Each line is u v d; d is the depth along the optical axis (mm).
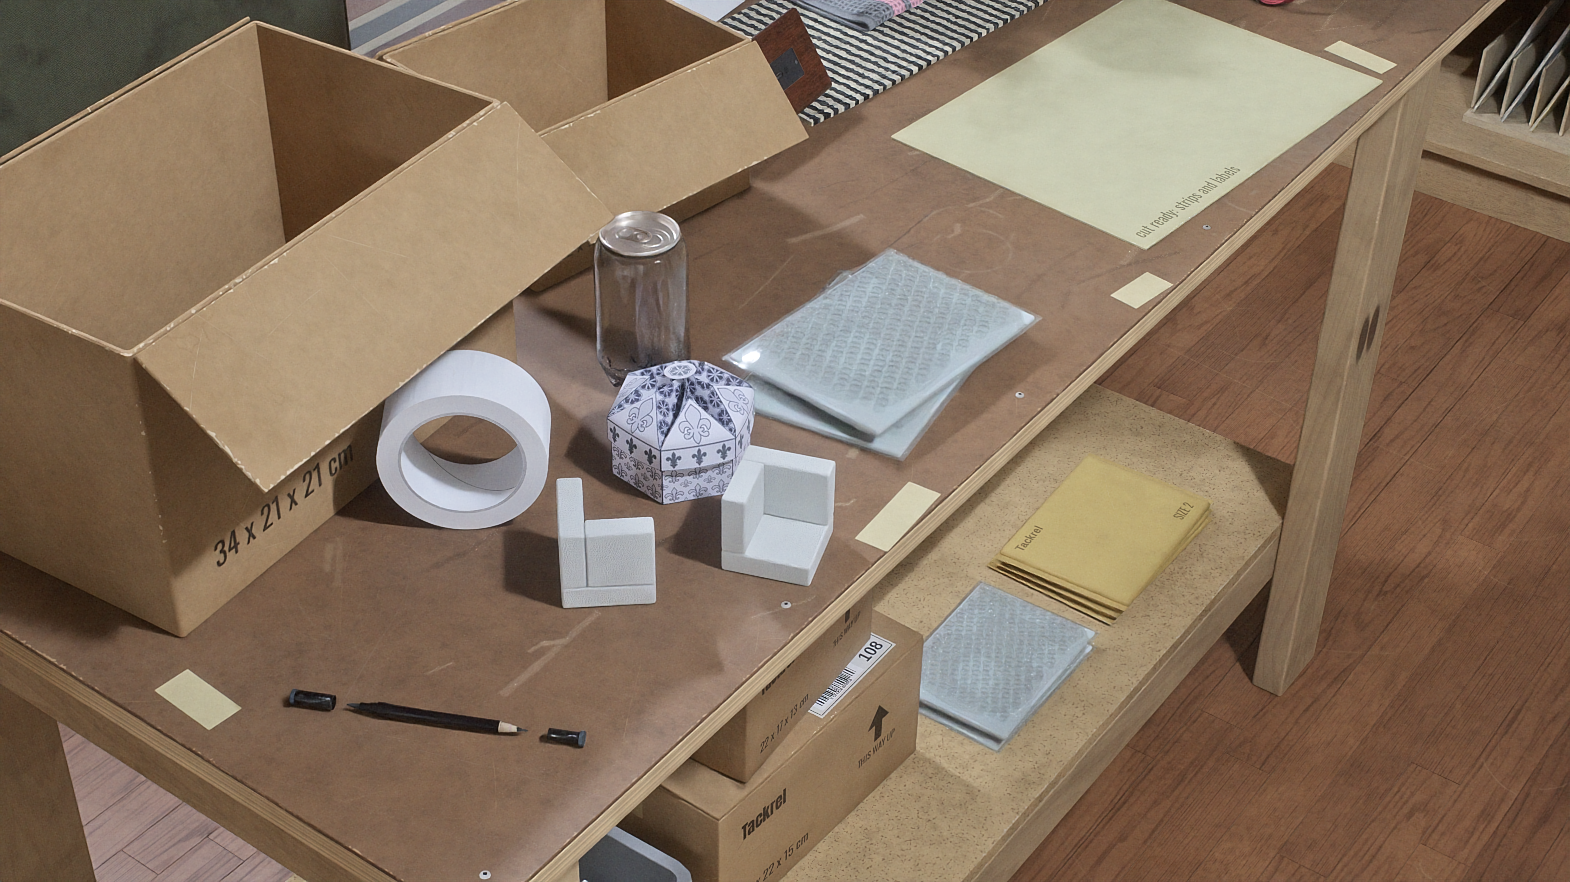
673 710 1340
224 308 1295
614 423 1482
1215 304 3229
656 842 1986
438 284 1383
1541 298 3254
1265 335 3170
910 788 2146
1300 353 3137
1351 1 2081
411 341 1352
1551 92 3430
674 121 1667
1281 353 3136
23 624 1390
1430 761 2521
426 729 1324
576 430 1553
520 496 1453
